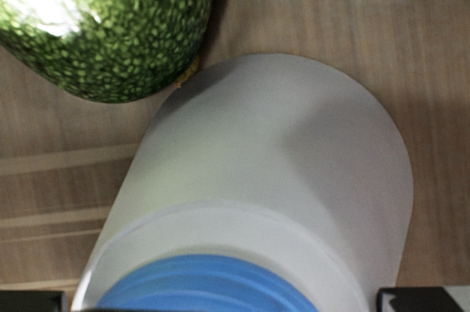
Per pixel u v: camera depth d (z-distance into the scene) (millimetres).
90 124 240
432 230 236
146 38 193
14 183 247
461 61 225
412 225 236
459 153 231
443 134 230
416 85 228
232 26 230
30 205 248
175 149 182
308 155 178
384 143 212
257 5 228
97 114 240
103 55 193
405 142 232
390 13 225
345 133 197
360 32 227
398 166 214
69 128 241
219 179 162
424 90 228
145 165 185
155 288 135
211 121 190
